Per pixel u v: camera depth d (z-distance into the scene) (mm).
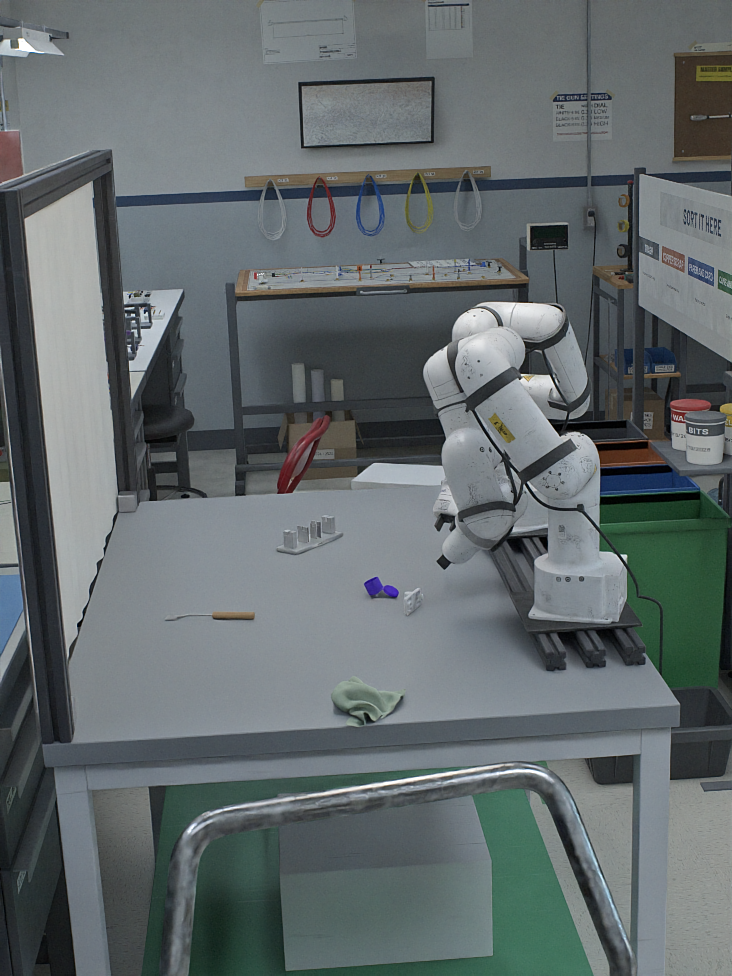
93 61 6706
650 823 2105
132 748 2009
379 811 2696
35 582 1939
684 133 6923
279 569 2687
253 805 1614
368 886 2508
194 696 2141
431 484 4863
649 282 4616
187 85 6757
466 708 2063
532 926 2647
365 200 6940
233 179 6881
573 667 2190
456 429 2283
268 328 7075
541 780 1684
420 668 2210
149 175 6855
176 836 3020
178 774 2035
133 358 4605
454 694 2112
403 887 2513
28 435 1895
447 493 2519
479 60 6798
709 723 3826
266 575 2657
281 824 1620
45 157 6807
